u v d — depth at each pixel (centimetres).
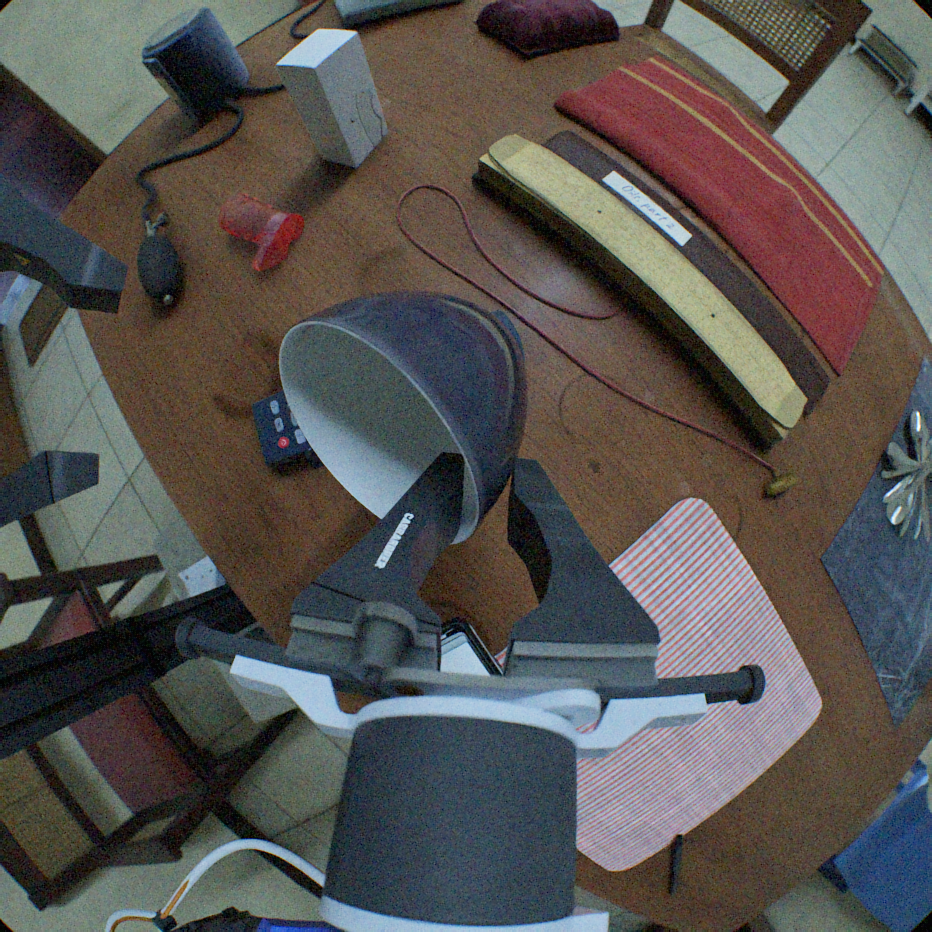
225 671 62.3
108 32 58.8
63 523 116.0
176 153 36.4
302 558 33.2
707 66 64.9
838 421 31.2
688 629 31.1
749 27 46.0
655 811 30.2
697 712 9.7
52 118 72.6
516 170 29.9
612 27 32.0
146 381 34.9
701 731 30.5
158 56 23.2
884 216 104.0
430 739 7.6
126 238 36.1
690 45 111.9
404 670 9.2
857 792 28.1
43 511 117.0
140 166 36.8
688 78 33.3
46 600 101.4
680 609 31.2
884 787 27.5
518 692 9.0
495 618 32.2
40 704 16.8
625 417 32.3
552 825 6.6
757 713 30.2
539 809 6.7
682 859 29.7
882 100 104.9
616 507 32.1
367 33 35.9
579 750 9.4
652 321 31.7
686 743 30.5
